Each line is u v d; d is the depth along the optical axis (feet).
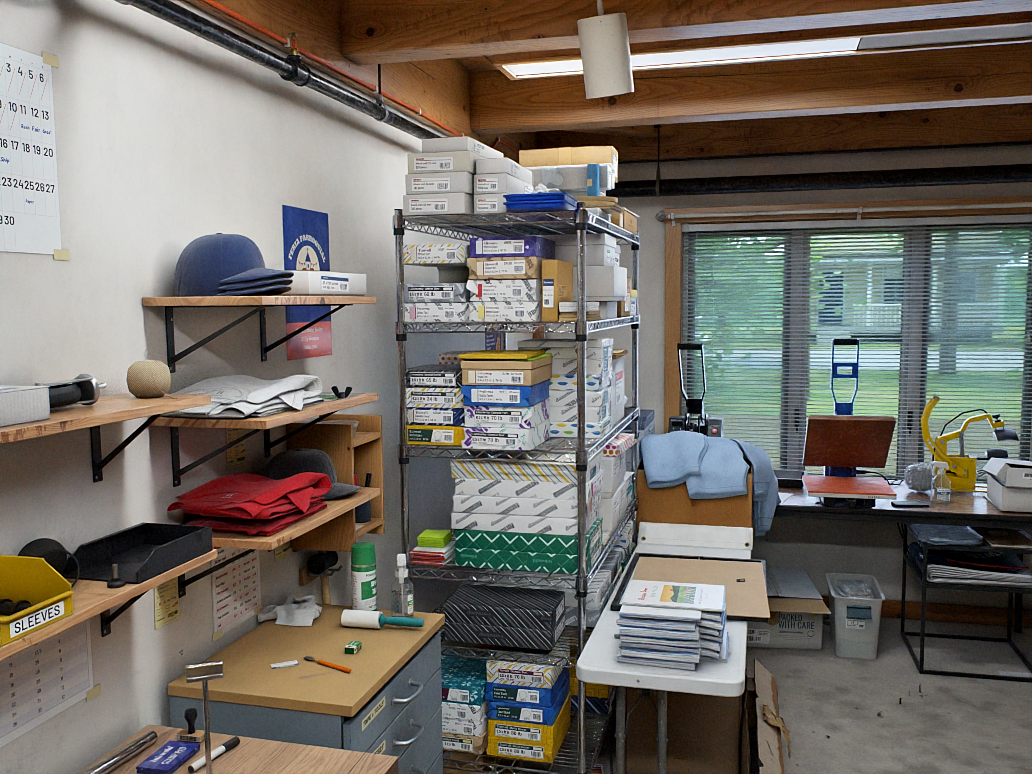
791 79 12.086
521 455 9.732
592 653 8.611
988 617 16.067
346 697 6.483
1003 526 13.500
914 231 16.031
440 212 9.072
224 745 6.091
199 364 7.162
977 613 16.107
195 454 7.131
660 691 8.577
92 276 6.005
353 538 8.403
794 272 16.615
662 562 11.323
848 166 16.007
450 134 12.509
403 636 7.655
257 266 6.621
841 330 16.364
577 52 10.559
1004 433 14.675
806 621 15.001
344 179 9.572
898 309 16.050
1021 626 15.682
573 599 10.054
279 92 8.267
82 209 5.907
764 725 10.311
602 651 8.658
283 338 8.002
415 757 7.633
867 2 7.933
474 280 9.271
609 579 10.711
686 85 12.439
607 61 7.900
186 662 7.064
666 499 12.899
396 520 11.096
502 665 9.587
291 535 6.682
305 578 8.785
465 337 13.549
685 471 12.621
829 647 15.117
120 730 6.344
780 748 10.068
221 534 6.621
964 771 11.129
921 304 16.115
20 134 5.397
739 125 16.168
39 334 5.574
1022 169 14.635
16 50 5.358
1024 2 7.779
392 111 10.768
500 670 9.590
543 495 9.269
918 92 11.708
